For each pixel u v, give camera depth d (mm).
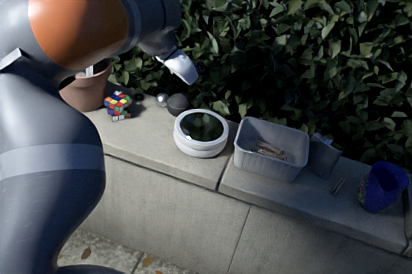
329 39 1188
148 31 813
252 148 1121
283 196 1037
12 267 447
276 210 1043
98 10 530
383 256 1073
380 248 1056
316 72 1307
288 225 1113
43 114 504
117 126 1138
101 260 1420
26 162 479
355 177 1128
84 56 542
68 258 1408
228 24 1316
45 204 470
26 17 510
